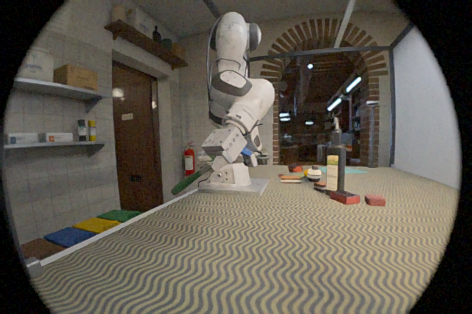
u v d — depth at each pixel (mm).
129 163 3202
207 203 727
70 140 1320
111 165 1868
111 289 284
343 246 398
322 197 763
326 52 1548
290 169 1426
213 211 641
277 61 2513
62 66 1234
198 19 2441
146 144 3000
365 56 2186
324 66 5150
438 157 912
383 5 1907
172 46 2590
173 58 2533
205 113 2903
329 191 775
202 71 2846
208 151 506
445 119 827
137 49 2127
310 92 8218
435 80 876
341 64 4950
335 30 2251
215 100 564
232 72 536
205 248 415
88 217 1626
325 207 647
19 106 1081
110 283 298
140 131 3023
